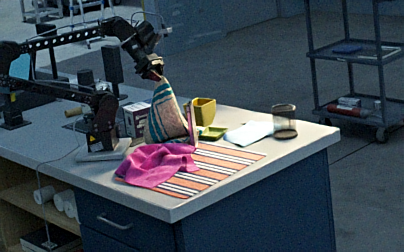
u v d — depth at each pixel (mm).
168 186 2360
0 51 2539
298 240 2599
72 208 2842
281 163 2494
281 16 9326
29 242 3120
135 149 2617
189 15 8311
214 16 8540
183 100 3233
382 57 4958
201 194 2283
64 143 2882
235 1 8892
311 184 2629
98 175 2527
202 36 8440
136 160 2530
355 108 5141
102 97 2680
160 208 2235
